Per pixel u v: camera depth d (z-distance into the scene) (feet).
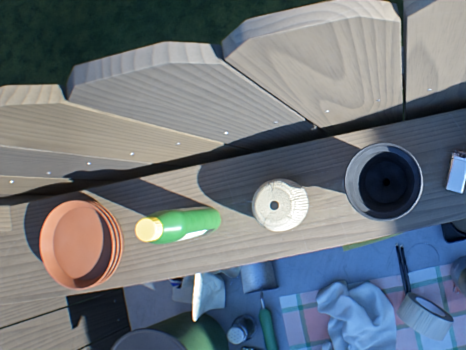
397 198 2.201
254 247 2.312
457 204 2.363
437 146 2.400
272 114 1.898
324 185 2.362
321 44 1.198
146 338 2.791
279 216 2.107
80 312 4.397
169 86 1.238
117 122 1.463
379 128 2.406
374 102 2.126
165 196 2.335
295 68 1.351
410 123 2.413
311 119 2.199
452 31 1.331
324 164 2.376
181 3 6.895
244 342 3.480
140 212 2.321
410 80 1.841
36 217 2.300
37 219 2.298
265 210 2.109
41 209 2.307
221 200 2.340
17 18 6.820
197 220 2.040
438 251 3.608
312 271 3.567
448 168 2.360
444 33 1.334
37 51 6.751
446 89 2.192
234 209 2.335
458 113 2.425
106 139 1.654
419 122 2.415
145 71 1.081
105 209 2.247
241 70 1.254
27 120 1.198
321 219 2.339
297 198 2.150
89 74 1.056
